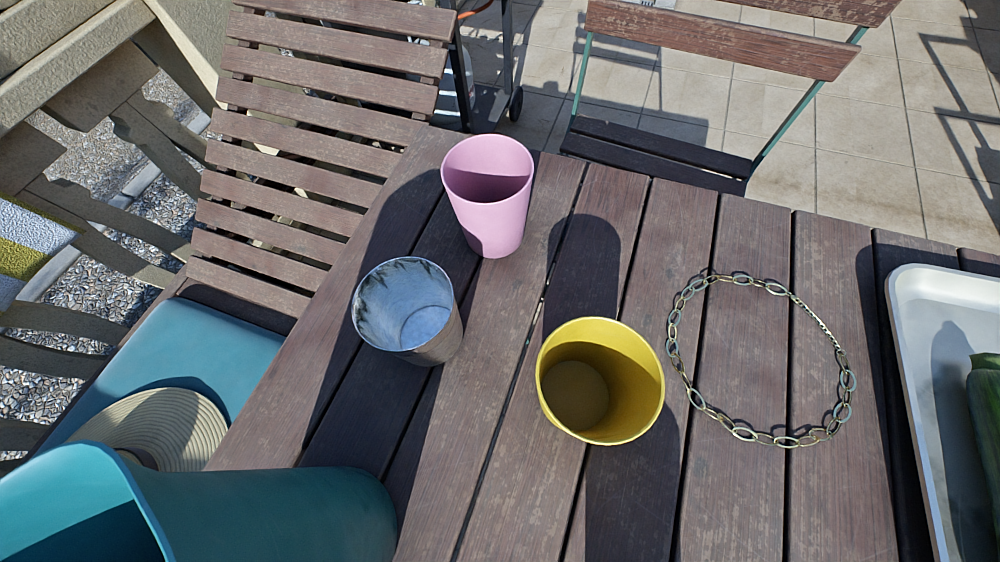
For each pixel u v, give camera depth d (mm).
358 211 1305
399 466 276
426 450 280
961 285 303
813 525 247
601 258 347
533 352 310
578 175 394
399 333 319
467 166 310
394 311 302
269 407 300
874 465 261
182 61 828
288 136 760
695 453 270
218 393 686
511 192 340
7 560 125
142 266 867
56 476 114
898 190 1229
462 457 277
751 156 1327
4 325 678
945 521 243
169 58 835
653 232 357
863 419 274
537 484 266
